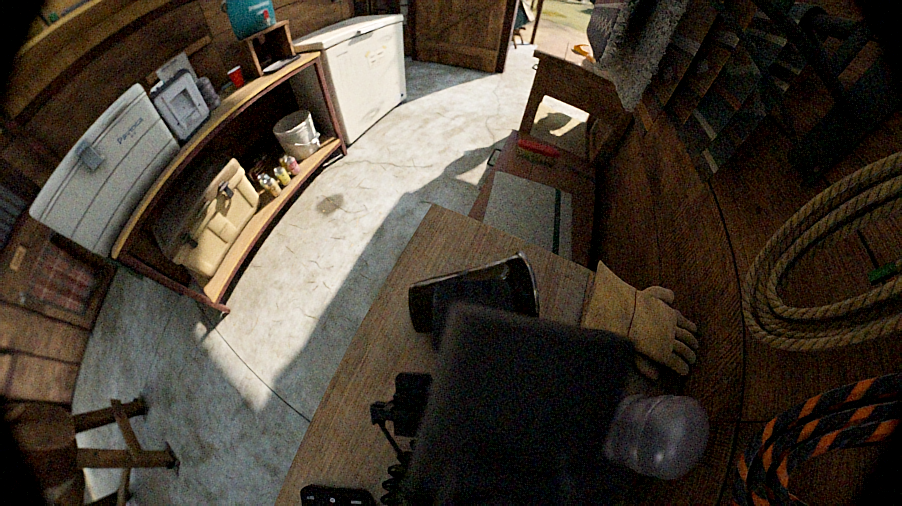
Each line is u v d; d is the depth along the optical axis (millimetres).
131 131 235
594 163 1112
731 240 242
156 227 606
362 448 218
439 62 2456
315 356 950
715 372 193
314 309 1054
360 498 169
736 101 149
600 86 764
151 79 311
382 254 1217
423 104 1920
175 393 647
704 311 272
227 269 925
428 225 370
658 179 560
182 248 645
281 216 1291
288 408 809
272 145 1391
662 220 502
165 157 424
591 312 282
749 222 200
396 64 1515
